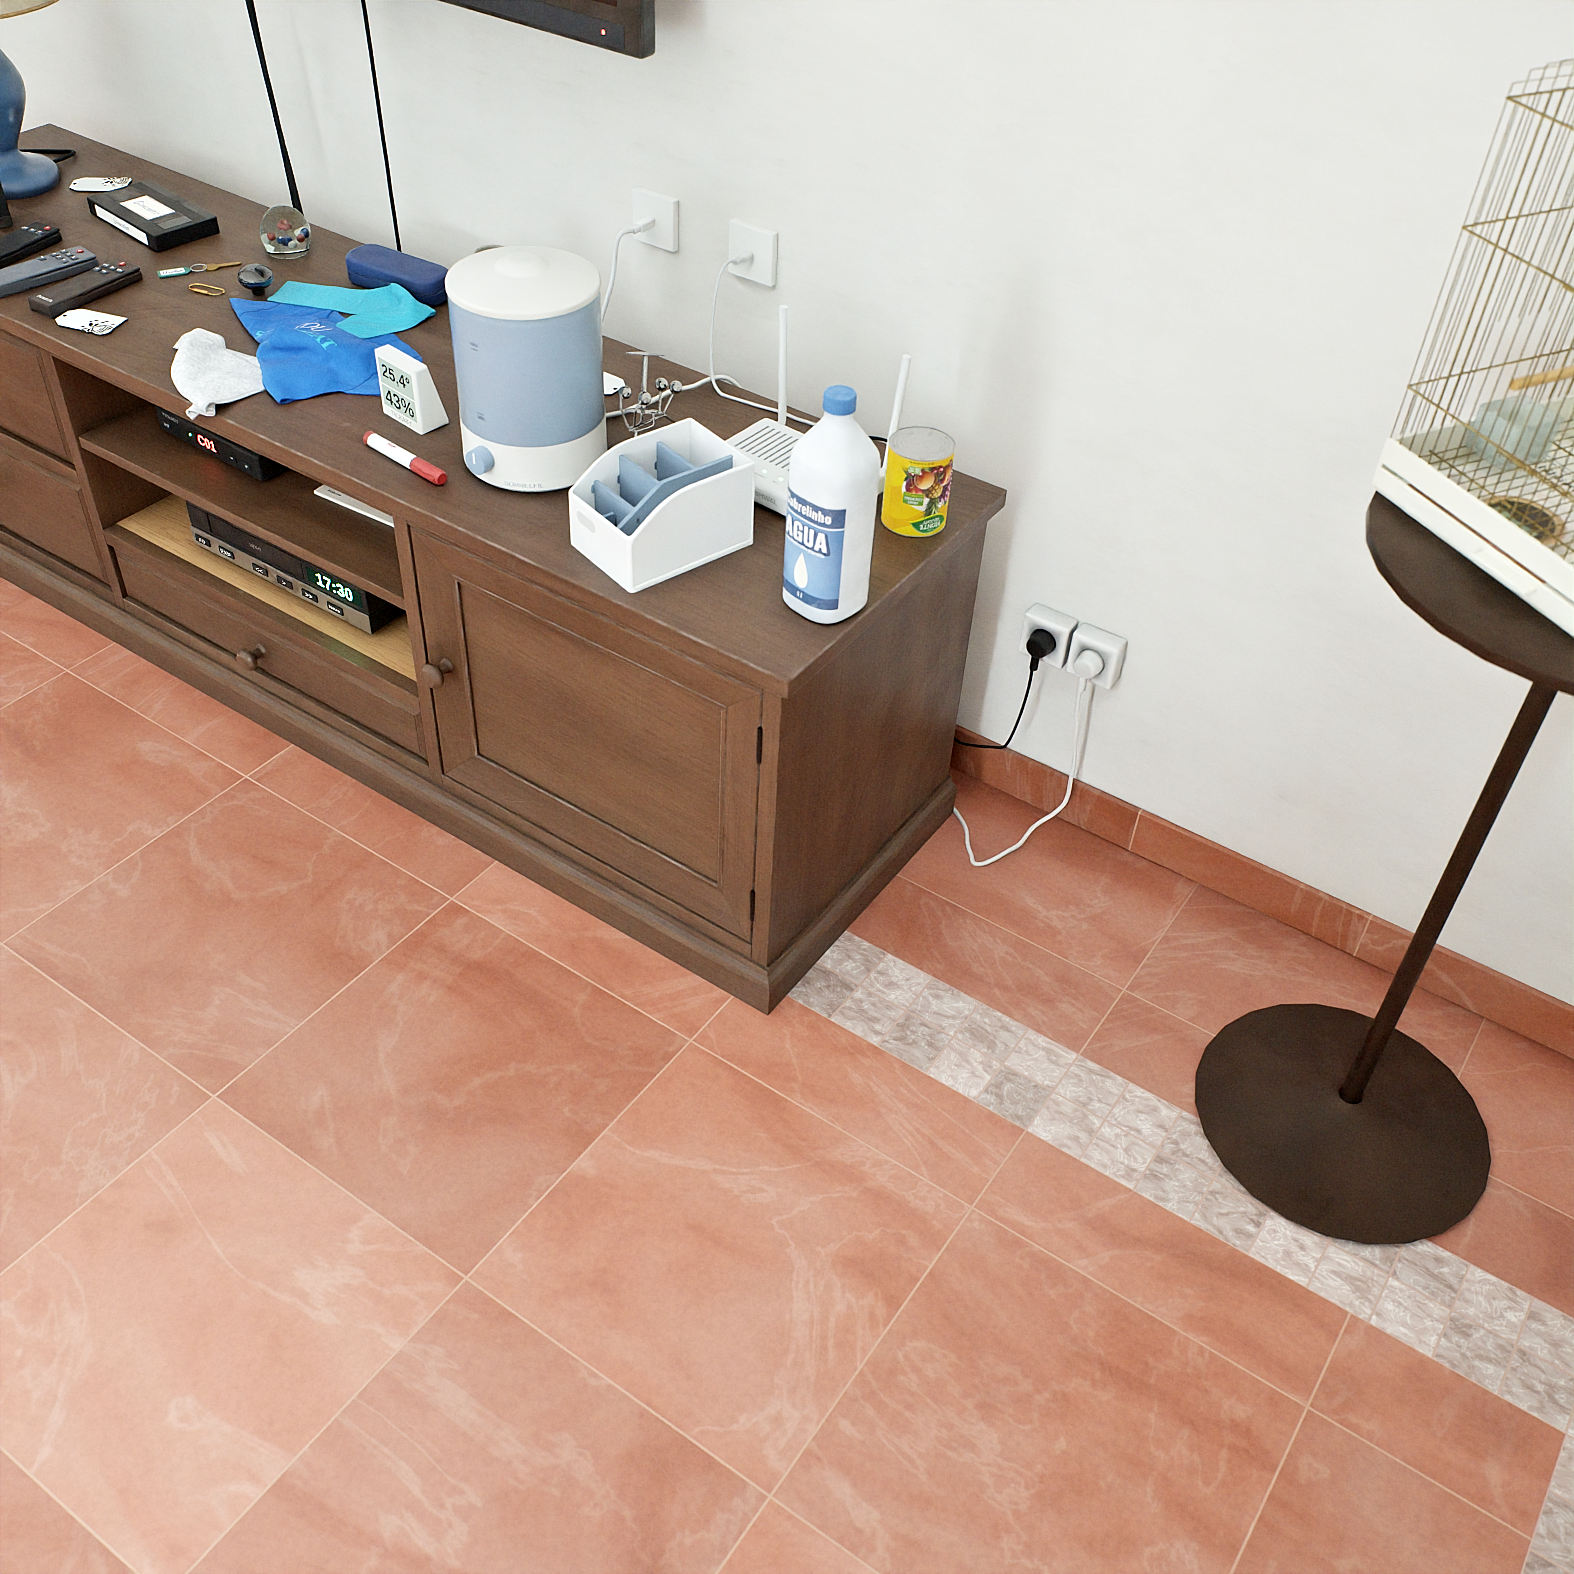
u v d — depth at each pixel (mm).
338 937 2035
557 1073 1891
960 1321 1676
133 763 2261
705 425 1973
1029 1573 1488
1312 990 2043
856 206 1912
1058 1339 1666
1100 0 1610
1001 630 2148
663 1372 1619
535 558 1742
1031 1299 1699
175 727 2322
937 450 1757
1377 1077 1912
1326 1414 1618
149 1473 1520
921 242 1887
